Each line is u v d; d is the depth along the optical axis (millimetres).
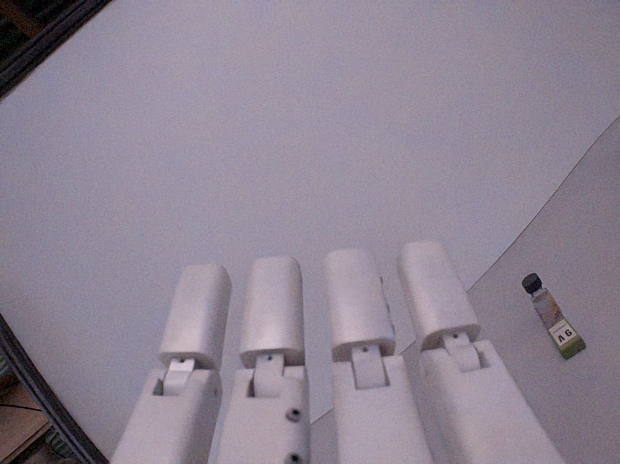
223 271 88
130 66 598
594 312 266
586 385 213
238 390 58
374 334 67
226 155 588
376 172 586
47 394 553
